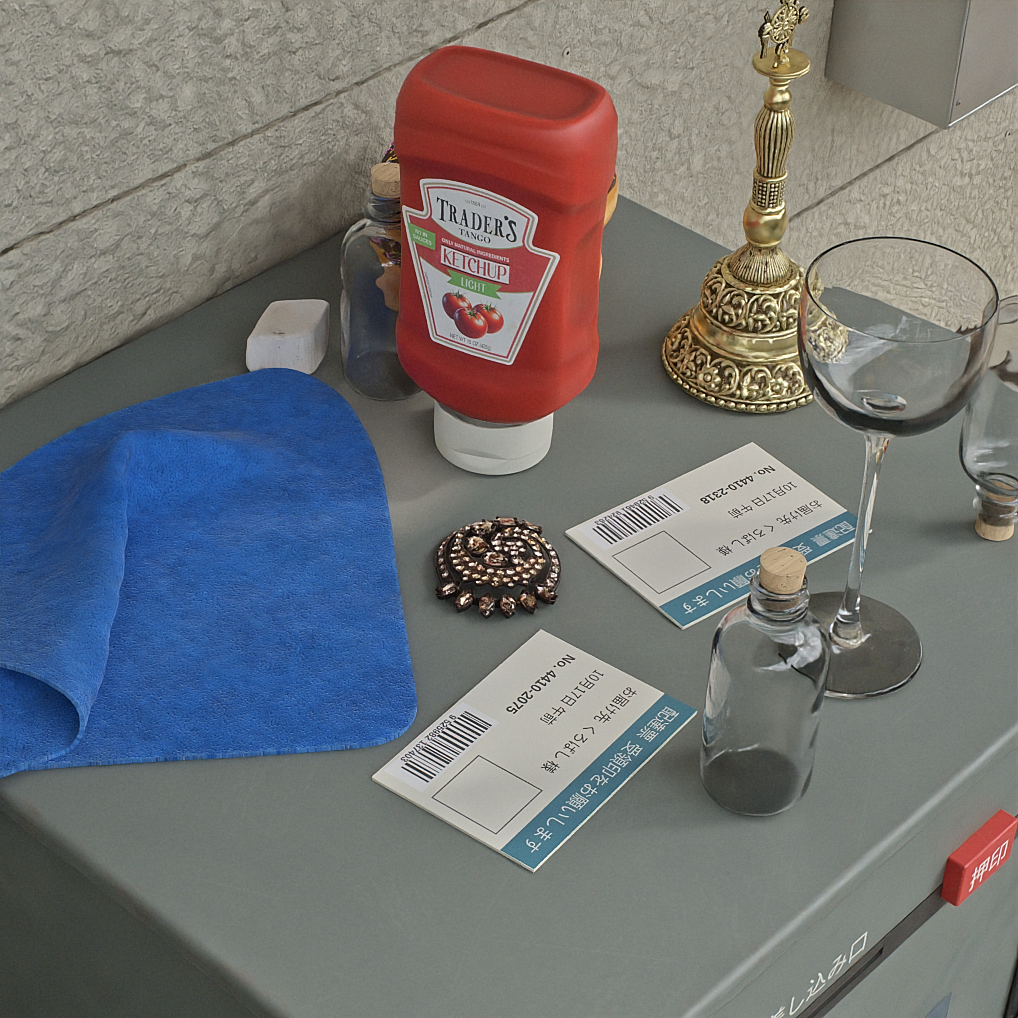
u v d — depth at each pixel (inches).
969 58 53.65
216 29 40.74
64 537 37.26
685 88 52.05
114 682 35.41
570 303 37.40
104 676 35.50
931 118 54.49
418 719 35.15
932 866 36.04
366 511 38.60
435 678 35.83
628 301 43.63
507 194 36.20
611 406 41.17
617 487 39.48
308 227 44.84
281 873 32.77
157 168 41.19
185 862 32.86
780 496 39.35
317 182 44.45
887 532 38.84
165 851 33.00
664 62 51.02
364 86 44.23
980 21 53.26
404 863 32.98
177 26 40.04
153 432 38.49
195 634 36.27
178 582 37.12
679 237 45.33
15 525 38.07
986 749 35.12
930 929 37.27
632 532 38.51
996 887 38.74
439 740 34.74
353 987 31.30
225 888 32.52
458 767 34.34
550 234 36.40
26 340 40.72
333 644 36.21
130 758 34.23
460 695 35.57
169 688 35.35
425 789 33.99
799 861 33.27
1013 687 36.13
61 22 38.13
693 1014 31.22
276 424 40.27
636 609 37.18
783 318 40.71
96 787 33.87
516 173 35.80
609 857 33.20
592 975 31.59
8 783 33.87
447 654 36.24
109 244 41.16
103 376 41.31
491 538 37.82
